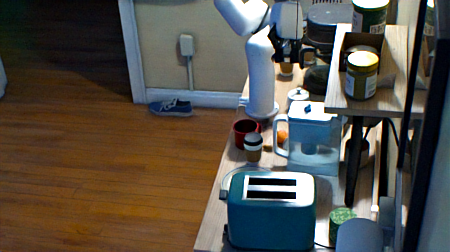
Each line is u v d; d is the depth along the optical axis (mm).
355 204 2250
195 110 4268
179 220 3550
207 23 3924
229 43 3970
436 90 943
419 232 1112
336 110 1708
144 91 4307
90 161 3992
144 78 4274
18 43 5142
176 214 3586
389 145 2420
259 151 2403
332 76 1807
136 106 4365
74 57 4904
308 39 2611
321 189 2320
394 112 1671
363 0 1879
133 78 4270
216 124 4138
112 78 4643
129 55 4170
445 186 852
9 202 3791
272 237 2078
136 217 3599
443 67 919
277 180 2102
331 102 1721
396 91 1728
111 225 3573
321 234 2165
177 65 4154
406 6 2176
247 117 2667
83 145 4114
